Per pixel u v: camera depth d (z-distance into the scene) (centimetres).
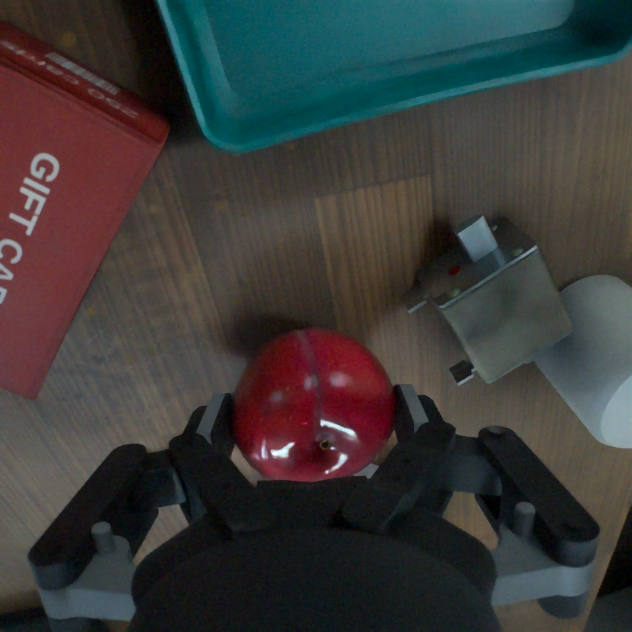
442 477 16.7
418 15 16.4
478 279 19.5
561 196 21.4
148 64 16.1
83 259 14.6
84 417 23.2
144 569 11.3
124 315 20.9
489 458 15.5
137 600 10.7
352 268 21.6
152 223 19.1
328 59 16.7
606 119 19.9
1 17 14.5
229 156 18.3
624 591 239.8
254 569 7.7
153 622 7.6
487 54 17.2
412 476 13.5
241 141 16.0
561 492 13.0
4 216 13.5
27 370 16.2
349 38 16.4
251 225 19.8
